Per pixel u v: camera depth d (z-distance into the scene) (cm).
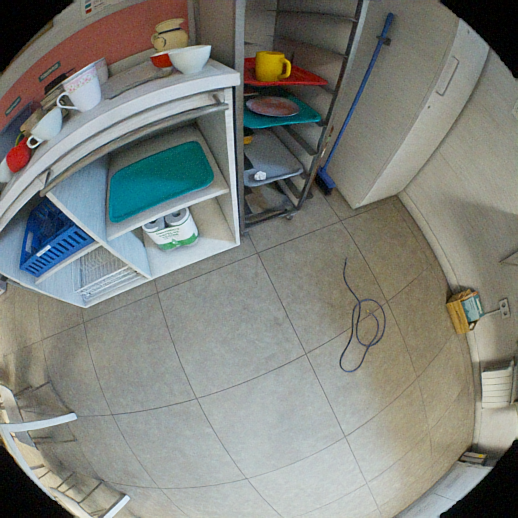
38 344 74.5
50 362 72.1
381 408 77.3
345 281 106.1
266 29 45.4
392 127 67.6
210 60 33.0
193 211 107.9
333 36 28.4
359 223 122.4
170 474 56.6
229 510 45.7
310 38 35.2
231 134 43.3
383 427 71.7
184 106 31.4
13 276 33.8
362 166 100.8
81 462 40.6
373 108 70.9
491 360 58.7
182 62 23.2
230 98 33.7
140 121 29.4
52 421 37.8
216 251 99.2
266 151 87.7
